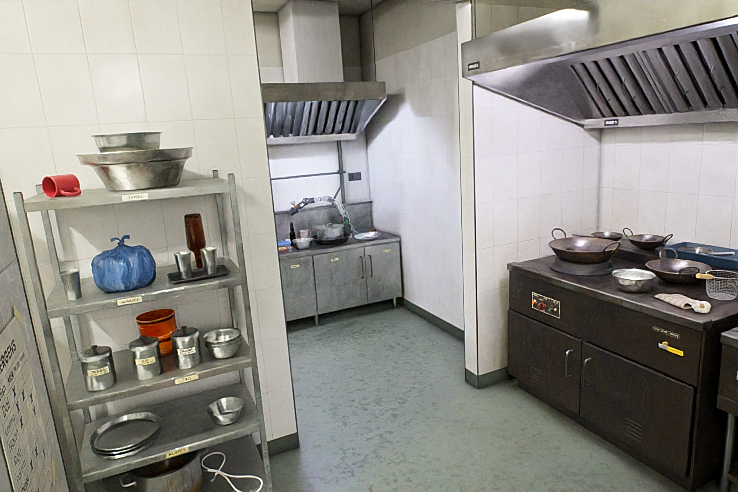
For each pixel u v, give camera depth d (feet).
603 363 8.690
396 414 10.539
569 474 8.404
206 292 8.374
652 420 7.963
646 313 7.797
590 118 11.105
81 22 6.993
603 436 9.264
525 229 11.160
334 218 17.634
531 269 10.106
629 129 10.982
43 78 6.916
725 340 6.883
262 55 15.780
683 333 7.348
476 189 10.396
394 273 16.601
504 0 9.903
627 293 8.466
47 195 6.164
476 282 10.814
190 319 8.336
